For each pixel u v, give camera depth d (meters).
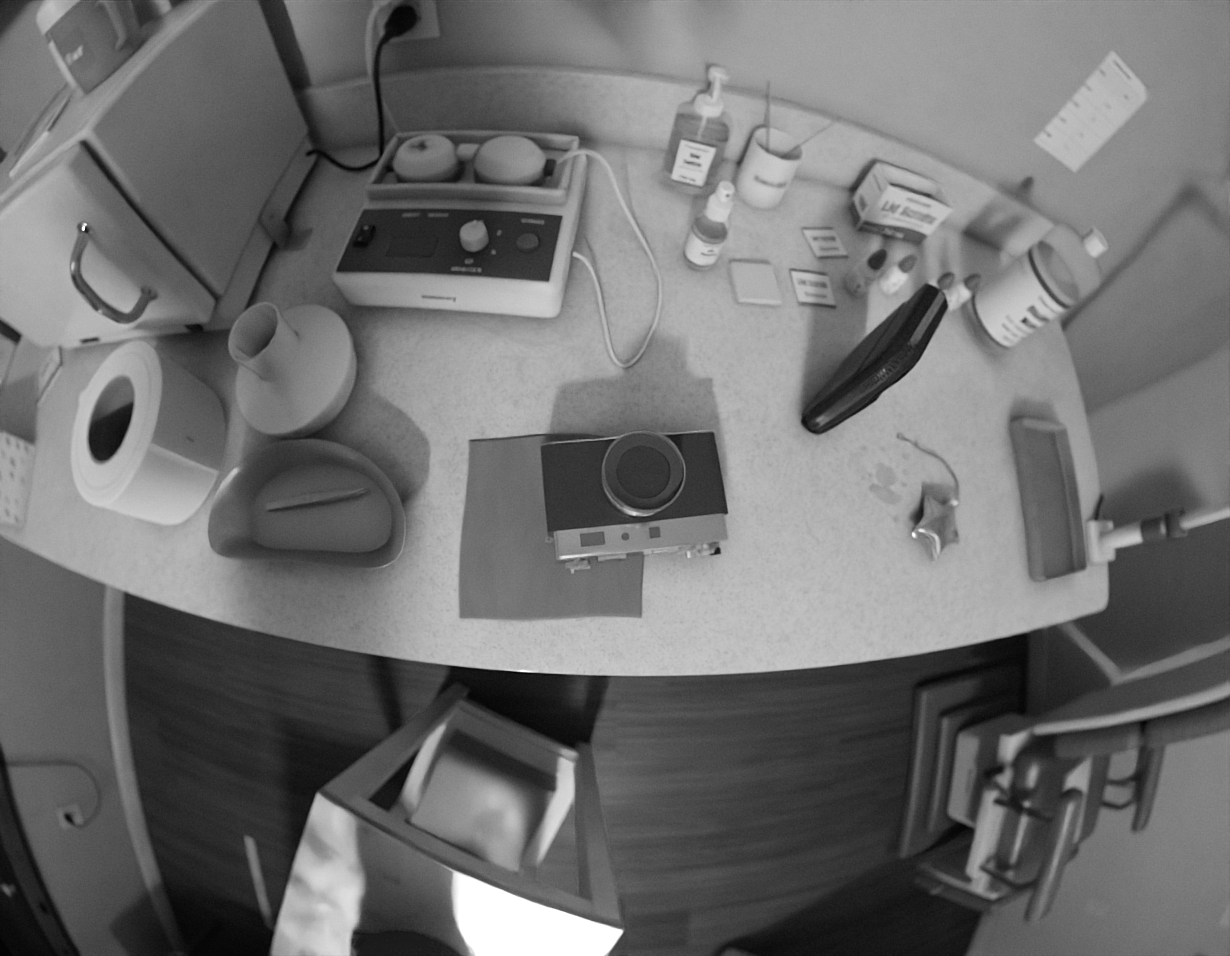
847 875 1.080
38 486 0.293
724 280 0.469
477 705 1.023
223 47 0.205
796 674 1.247
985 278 0.548
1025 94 0.322
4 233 0.102
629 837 1.072
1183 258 0.419
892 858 1.104
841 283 0.493
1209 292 0.447
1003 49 0.279
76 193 0.127
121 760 0.767
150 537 0.322
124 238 0.191
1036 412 0.497
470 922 0.360
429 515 0.374
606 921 0.388
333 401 0.359
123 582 0.303
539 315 0.413
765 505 0.412
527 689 1.155
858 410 0.362
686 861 1.065
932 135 0.438
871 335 0.394
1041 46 0.248
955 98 0.372
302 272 0.416
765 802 1.137
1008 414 0.486
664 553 0.391
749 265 0.470
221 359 0.380
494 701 1.135
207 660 1.014
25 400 0.309
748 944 0.986
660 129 0.484
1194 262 0.408
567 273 0.424
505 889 0.384
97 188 0.144
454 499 0.380
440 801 0.834
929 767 1.148
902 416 0.458
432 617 0.354
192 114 0.211
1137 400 0.953
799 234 0.504
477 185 0.373
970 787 0.998
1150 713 0.458
